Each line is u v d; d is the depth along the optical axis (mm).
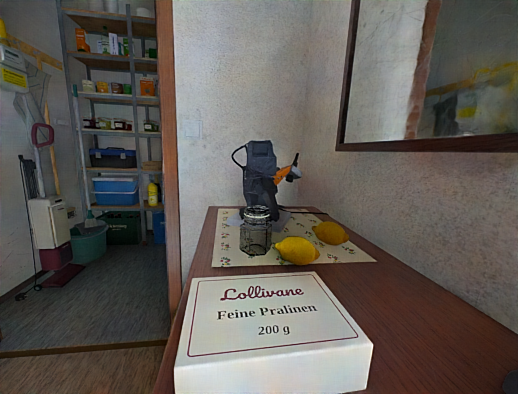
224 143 970
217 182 1002
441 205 357
